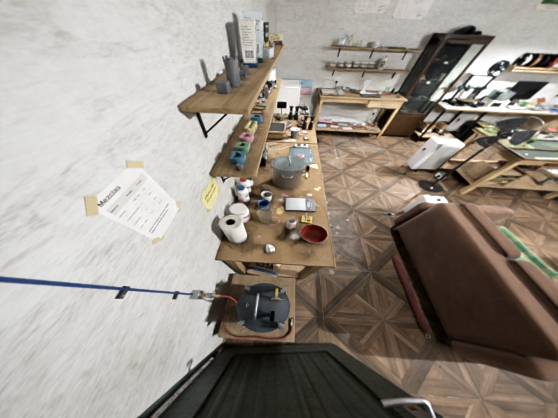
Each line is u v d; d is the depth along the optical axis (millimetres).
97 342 312
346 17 2372
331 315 1405
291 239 971
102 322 318
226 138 878
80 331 282
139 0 326
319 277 1610
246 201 1120
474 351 1044
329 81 3065
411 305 1454
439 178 2614
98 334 313
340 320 1384
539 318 838
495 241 1110
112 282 330
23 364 219
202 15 544
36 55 203
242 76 662
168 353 548
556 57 2499
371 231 1981
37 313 227
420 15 2316
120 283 347
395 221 1861
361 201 2307
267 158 1524
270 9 1811
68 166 244
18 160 197
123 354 373
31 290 219
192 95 521
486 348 997
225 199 963
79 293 275
